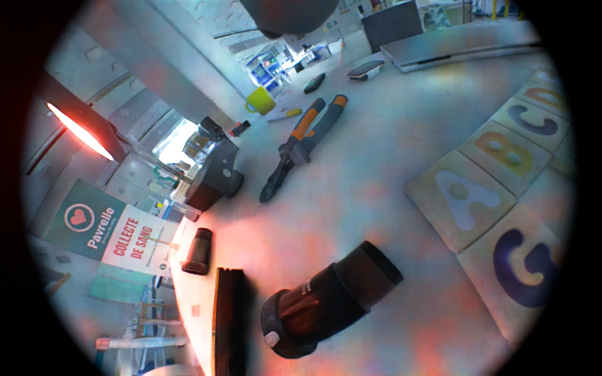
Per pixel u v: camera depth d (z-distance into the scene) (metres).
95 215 0.450
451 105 0.084
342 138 0.152
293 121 0.265
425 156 0.084
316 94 0.290
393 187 0.089
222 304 0.082
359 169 0.117
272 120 0.334
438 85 0.104
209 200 0.170
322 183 0.133
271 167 0.208
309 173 0.151
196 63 0.523
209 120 0.293
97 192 0.483
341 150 0.143
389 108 0.134
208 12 2.215
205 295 0.131
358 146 0.132
